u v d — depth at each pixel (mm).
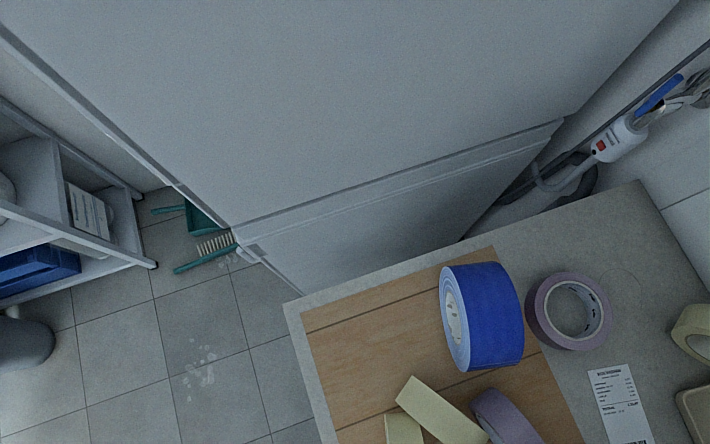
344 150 480
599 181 728
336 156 487
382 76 369
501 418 443
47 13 216
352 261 1107
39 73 247
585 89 556
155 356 1417
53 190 1069
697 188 542
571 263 593
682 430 525
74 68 252
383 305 577
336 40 307
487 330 438
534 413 532
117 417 1359
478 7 327
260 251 736
